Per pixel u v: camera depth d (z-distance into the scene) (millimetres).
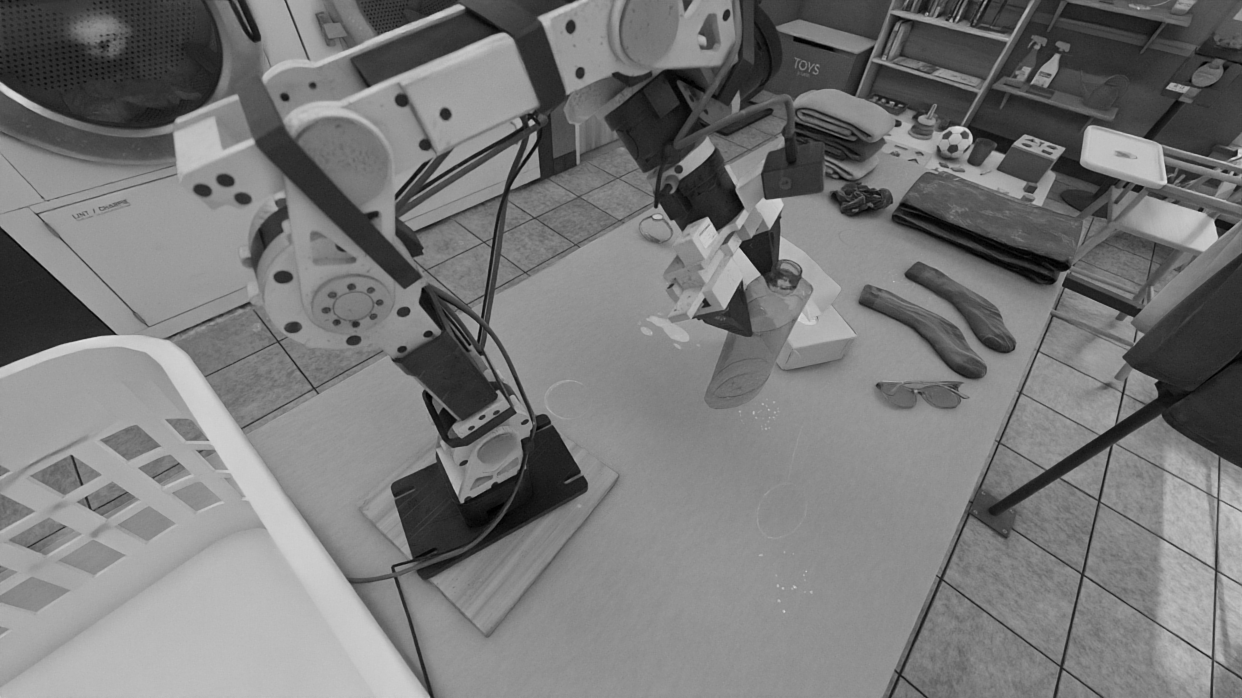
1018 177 2061
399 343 322
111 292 1599
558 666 475
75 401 390
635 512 587
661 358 761
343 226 240
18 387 361
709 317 384
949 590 1362
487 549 536
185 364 370
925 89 3545
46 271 1460
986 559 1429
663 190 342
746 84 354
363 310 279
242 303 1928
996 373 782
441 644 482
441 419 454
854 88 3699
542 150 2664
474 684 461
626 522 578
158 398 416
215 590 497
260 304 258
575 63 266
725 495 609
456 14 267
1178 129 2800
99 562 513
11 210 1335
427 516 548
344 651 468
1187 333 701
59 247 1447
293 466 601
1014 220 1007
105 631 466
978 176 2054
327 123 209
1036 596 1365
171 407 424
